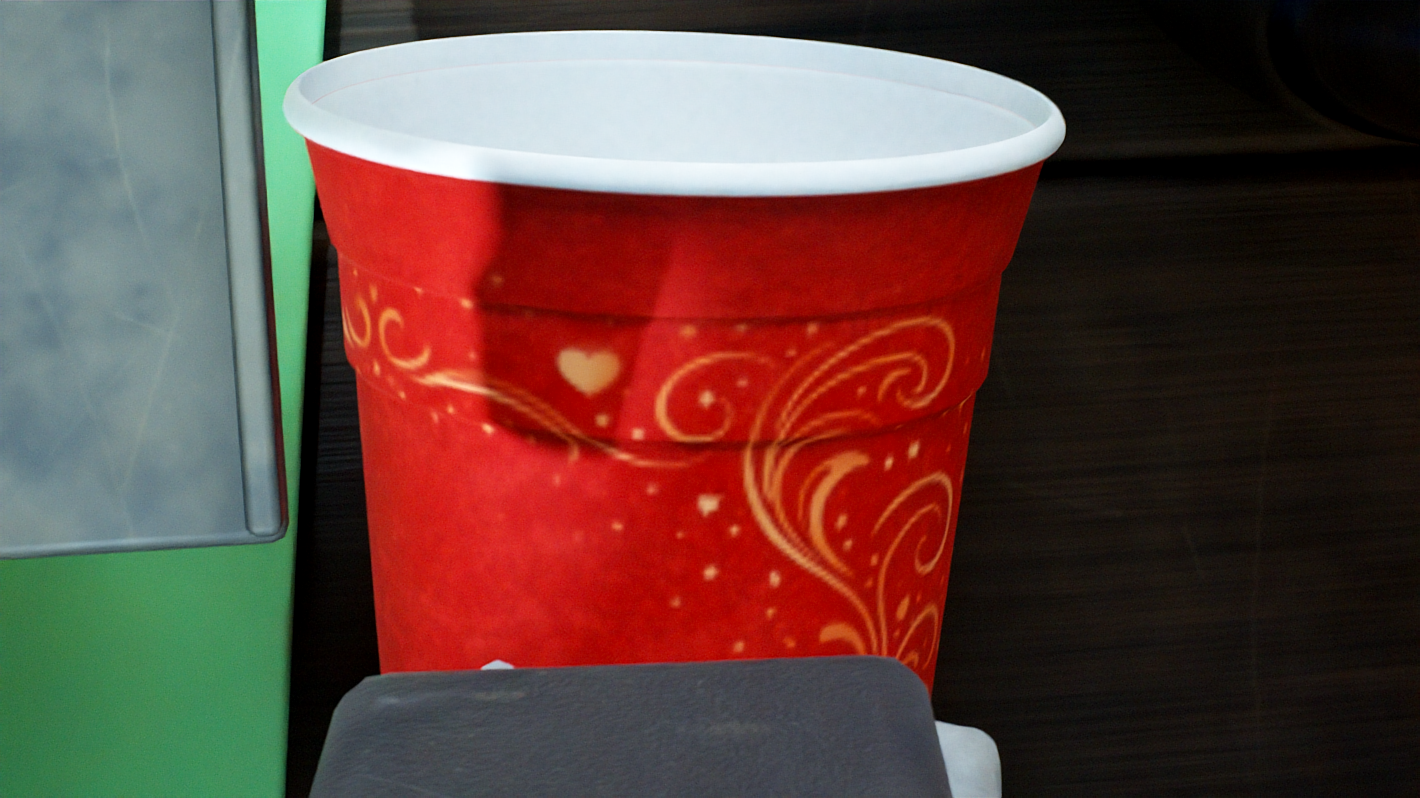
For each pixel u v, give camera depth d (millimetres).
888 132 347
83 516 251
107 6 245
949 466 315
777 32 358
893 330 298
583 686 162
